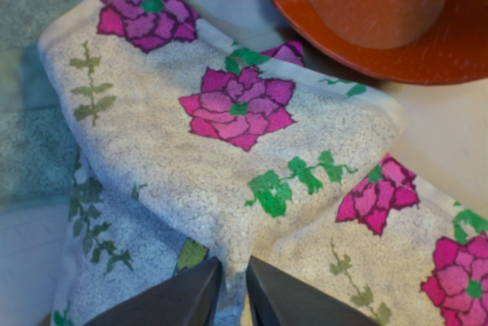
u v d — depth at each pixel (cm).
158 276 18.1
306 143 16.7
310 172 15.3
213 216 13.3
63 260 19.7
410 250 20.6
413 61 19.5
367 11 22.5
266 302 10.1
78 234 19.8
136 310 8.9
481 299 20.8
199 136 17.3
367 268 19.4
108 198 19.8
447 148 22.4
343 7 22.5
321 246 18.0
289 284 10.8
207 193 14.0
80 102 18.4
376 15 22.5
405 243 20.6
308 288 10.5
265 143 17.3
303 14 19.1
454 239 21.1
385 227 20.4
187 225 13.6
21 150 21.0
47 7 21.8
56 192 20.9
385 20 22.5
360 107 17.1
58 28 20.5
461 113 22.6
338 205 18.7
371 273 19.4
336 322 8.4
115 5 21.5
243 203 13.8
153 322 8.4
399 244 20.5
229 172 15.6
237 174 15.6
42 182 20.9
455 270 20.9
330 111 17.5
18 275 20.8
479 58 17.9
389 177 20.6
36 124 21.2
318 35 17.8
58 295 19.2
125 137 16.4
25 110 21.2
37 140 21.1
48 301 20.8
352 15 22.5
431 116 22.5
